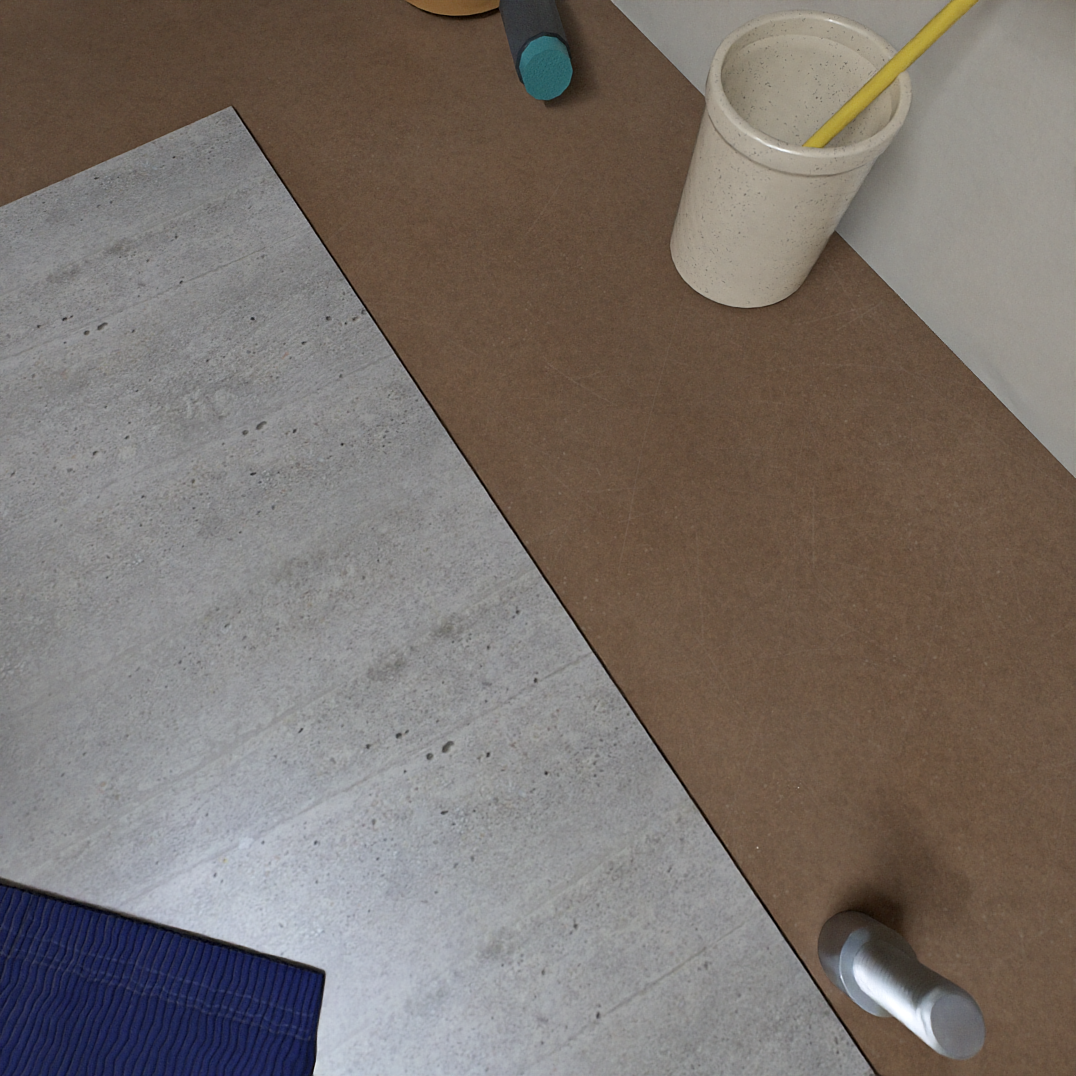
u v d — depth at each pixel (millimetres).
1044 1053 244
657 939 254
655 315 346
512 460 320
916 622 295
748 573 302
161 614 294
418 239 361
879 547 306
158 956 249
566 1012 246
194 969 248
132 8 419
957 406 329
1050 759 276
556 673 286
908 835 267
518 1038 243
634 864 262
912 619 295
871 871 263
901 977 210
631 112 391
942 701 284
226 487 313
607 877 260
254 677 285
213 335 340
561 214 367
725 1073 240
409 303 348
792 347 340
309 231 360
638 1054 242
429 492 312
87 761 274
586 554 305
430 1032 244
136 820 267
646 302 348
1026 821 269
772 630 294
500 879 260
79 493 312
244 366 334
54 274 352
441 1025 245
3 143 384
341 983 249
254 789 271
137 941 251
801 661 289
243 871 261
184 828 266
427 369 336
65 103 393
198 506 310
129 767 273
